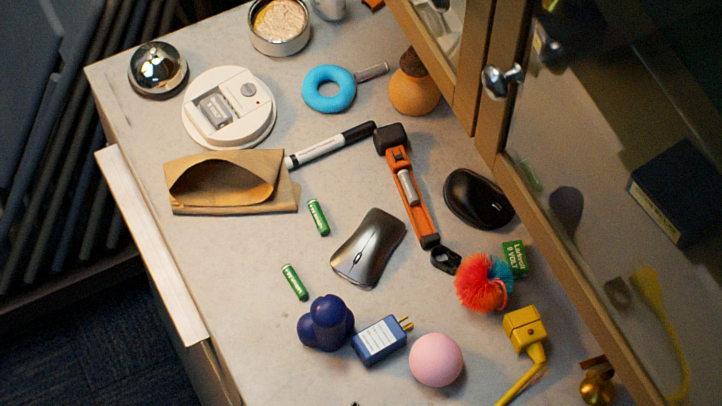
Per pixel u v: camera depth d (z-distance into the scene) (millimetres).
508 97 1239
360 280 1712
